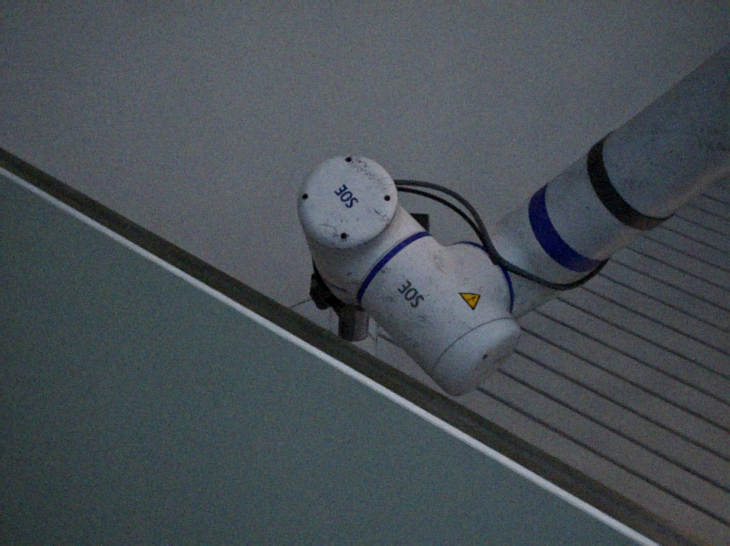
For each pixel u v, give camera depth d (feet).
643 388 6.654
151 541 3.375
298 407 2.833
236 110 6.461
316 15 6.600
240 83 6.423
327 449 2.800
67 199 3.326
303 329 2.860
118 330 3.242
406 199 7.469
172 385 3.140
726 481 5.989
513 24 7.586
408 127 7.292
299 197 4.775
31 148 5.780
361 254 4.773
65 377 3.471
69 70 5.779
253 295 2.955
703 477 6.025
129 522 3.427
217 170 6.504
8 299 3.577
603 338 7.044
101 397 3.372
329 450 2.797
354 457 2.746
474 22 7.367
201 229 6.558
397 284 4.751
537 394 6.528
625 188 4.636
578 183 4.768
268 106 6.586
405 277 4.748
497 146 7.842
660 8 8.459
